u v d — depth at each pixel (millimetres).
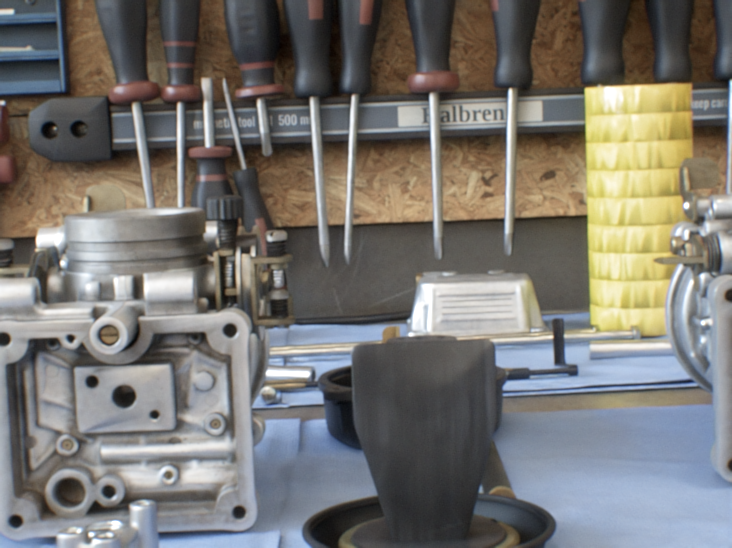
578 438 575
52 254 508
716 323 485
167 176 902
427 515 417
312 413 645
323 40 860
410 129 877
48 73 893
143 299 464
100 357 450
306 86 860
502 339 779
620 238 795
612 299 802
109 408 458
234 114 876
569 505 479
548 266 923
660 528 450
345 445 578
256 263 472
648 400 645
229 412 463
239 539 453
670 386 669
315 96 863
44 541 463
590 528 453
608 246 800
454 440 415
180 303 453
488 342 412
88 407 458
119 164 901
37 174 902
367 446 414
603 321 808
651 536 442
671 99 786
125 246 470
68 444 462
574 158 900
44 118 874
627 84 895
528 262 923
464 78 895
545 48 893
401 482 416
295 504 494
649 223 790
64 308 455
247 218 874
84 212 501
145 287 451
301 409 655
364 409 413
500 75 862
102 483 458
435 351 413
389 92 896
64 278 486
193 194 876
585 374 707
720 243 521
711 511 467
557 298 925
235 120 874
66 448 462
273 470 542
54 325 449
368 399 413
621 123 787
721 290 483
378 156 900
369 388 413
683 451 547
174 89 861
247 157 900
